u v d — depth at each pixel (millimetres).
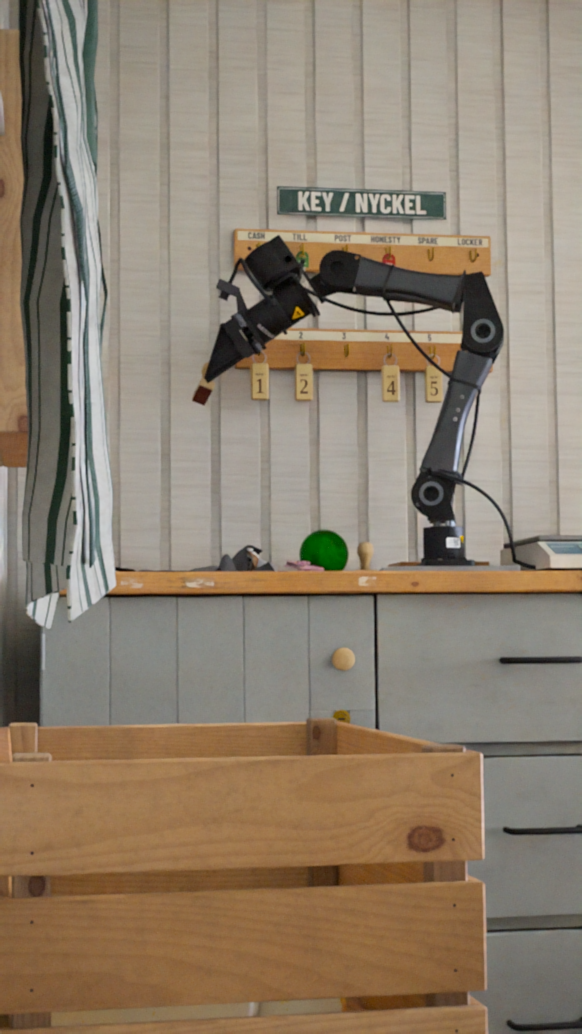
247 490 2750
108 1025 998
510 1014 2316
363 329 2810
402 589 2318
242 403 2760
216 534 2743
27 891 1002
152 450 2730
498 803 2337
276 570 2542
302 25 2827
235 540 2740
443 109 2855
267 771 1025
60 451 885
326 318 2794
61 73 841
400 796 1039
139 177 2762
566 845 2347
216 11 2812
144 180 2763
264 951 1016
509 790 2340
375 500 2783
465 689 2342
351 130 2826
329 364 2764
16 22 2757
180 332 2753
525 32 2890
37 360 900
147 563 2714
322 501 2768
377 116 2836
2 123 802
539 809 2345
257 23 2822
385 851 1035
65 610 2262
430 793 1043
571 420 2848
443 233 2838
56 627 2258
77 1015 1116
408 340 2788
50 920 994
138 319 2743
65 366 890
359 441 2793
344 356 2769
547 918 2353
